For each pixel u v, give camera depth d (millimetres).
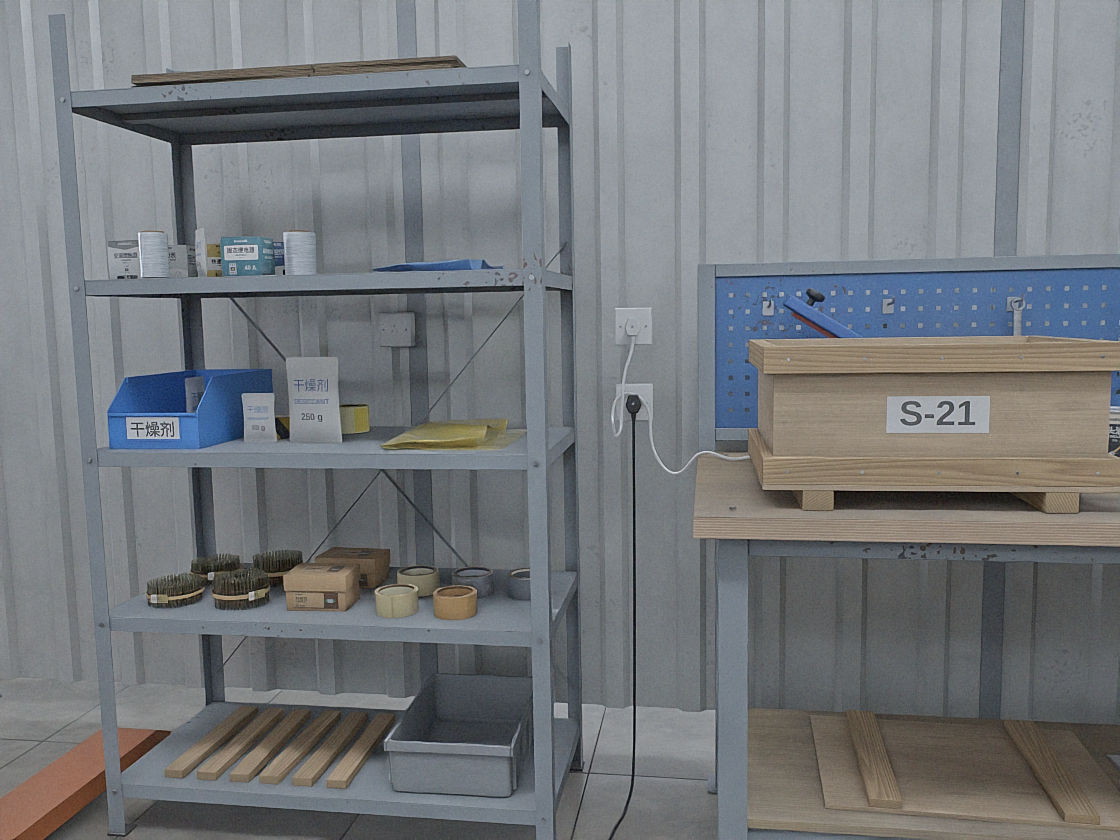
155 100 1863
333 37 2379
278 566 2215
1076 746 1981
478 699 2323
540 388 1805
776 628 2355
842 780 1856
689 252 2285
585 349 2369
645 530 2397
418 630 1903
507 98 1956
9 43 2497
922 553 1510
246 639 2606
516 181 2347
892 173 2210
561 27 2290
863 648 2336
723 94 2249
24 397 2628
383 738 2248
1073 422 1487
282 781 2048
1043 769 1849
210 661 2480
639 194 2305
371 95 1960
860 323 2104
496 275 1797
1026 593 2252
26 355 2613
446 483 2465
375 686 2561
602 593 2425
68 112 1891
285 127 2271
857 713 2120
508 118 2197
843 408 1533
